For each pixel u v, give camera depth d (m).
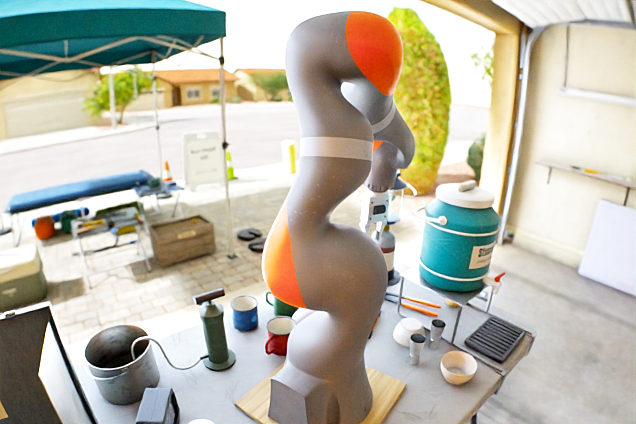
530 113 3.038
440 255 0.978
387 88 0.646
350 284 0.597
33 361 0.502
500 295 2.551
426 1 2.111
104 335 0.829
